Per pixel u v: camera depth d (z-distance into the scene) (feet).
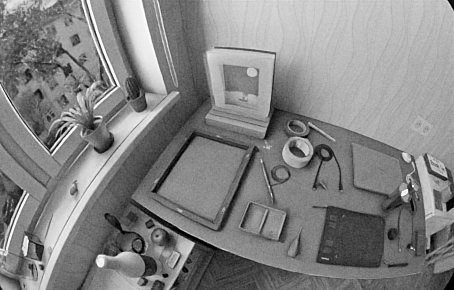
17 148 0.738
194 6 1.752
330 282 2.250
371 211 1.239
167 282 1.304
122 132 1.886
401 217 1.026
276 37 1.725
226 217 1.498
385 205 1.144
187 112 2.984
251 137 2.144
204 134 2.178
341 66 1.568
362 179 1.470
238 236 1.361
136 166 2.102
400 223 0.984
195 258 2.266
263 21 1.626
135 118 2.045
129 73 2.179
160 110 2.102
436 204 0.715
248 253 1.242
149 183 1.802
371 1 0.736
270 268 2.841
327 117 2.222
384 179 1.387
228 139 2.077
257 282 2.651
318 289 2.219
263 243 1.290
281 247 1.238
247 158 1.861
